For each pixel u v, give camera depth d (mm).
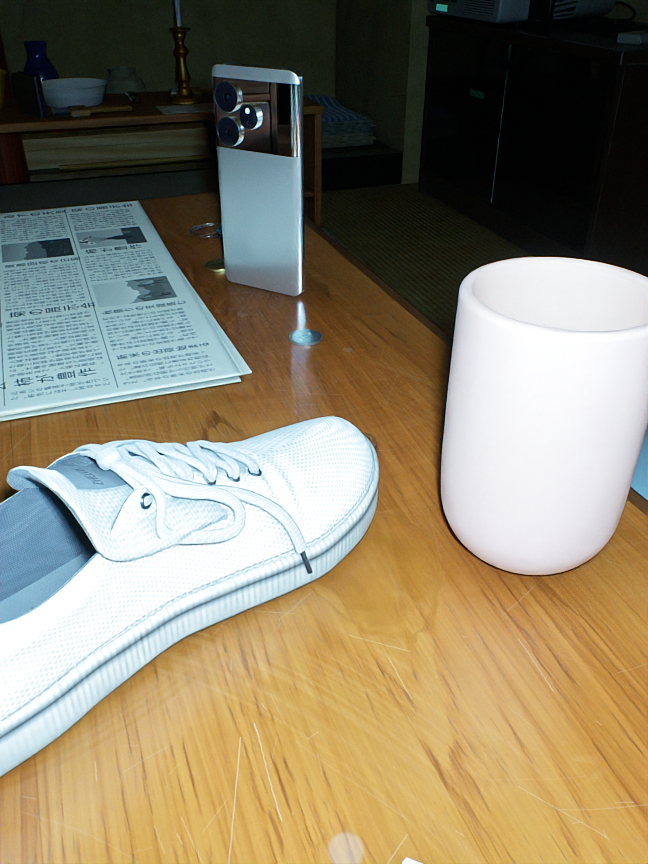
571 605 326
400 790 255
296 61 2733
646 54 1460
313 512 324
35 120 1701
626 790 255
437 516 376
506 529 312
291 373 500
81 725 275
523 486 298
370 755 266
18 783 256
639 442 301
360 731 274
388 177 2414
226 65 542
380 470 409
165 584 289
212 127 2430
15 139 2037
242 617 319
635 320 312
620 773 260
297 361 514
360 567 345
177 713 280
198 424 447
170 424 447
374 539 361
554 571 325
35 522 295
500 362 279
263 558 314
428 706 283
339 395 476
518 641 309
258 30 2642
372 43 2460
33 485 281
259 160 564
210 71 2658
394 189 2383
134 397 469
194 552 292
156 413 457
